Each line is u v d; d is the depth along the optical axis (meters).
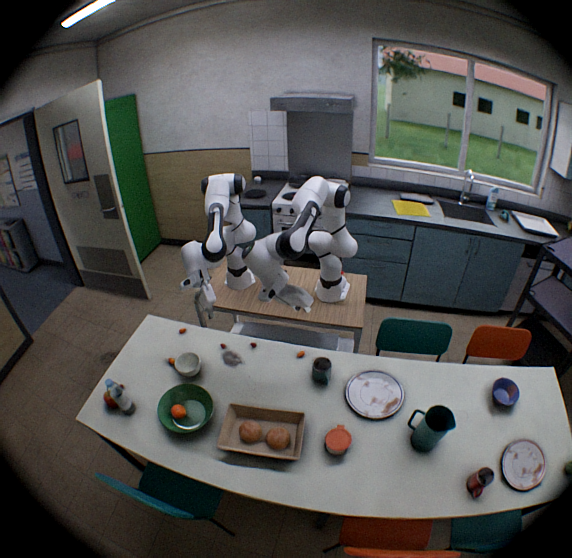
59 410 1.751
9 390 1.772
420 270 2.427
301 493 0.879
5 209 2.976
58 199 2.360
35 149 2.058
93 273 2.850
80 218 2.438
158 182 3.238
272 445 1.018
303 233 1.050
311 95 2.152
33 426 1.564
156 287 3.046
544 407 1.005
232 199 1.537
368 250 2.442
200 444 1.033
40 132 1.937
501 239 2.068
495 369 1.246
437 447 0.978
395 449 0.999
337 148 2.613
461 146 2.391
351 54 2.077
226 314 2.723
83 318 2.634
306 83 2.321
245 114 2.602
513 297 2.368
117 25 1.938
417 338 1.458
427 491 0.831
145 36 2.204
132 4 1.490
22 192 2.799
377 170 2.643
